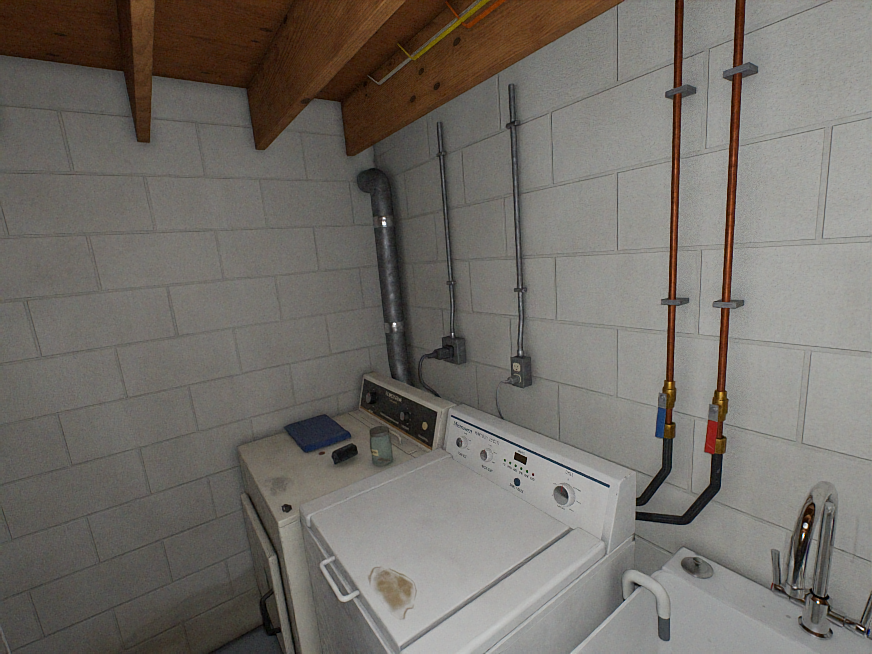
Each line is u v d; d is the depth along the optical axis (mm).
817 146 730
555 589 875
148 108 1189
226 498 1790
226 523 1802
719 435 914
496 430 1326
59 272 1394
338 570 1010
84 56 1312
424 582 896
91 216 1426
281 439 1806
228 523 1807
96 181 1423
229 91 1624
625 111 995
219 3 1112
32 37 1184
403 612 824
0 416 1349
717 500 982
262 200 1740
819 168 734
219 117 1615
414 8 1213
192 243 1611
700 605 935
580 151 1111
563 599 897
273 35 1292
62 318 1412
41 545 1445
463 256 1593
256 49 1366
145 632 1665
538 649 864
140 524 1614
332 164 1895
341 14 928
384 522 1112
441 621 812
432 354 1646
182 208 1578
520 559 940
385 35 1349
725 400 892
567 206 1175
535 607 840
